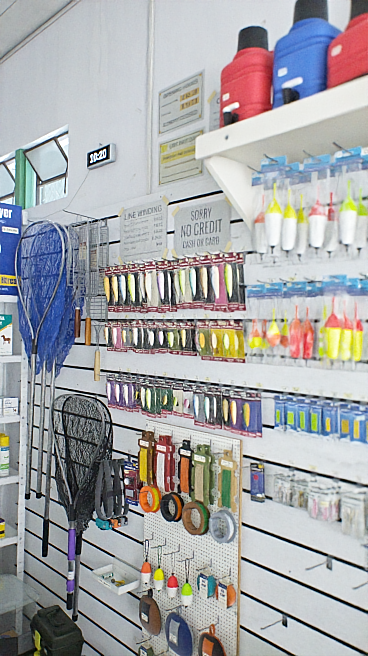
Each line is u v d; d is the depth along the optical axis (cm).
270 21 176.4
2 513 306.0
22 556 286.0
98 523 216.9
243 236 180.8
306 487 156.3
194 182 201.4
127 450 225.8
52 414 251.6
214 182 191.0
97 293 228.2
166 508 200.3
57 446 247.5
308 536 160.7
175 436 201.5
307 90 134.0
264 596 172.4
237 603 178.2
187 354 194.7
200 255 182.7
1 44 307.2
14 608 298.4
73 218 259.6
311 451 160.3
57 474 248.3
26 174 307.3
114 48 240.0
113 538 232.2
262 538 173.2
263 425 175.2
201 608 190.3
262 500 170.8
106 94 244.2
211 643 180.1
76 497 233.8
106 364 237.9
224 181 159.2
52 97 279.8
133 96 229.5
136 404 216.7
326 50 132.8
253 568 175.8
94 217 246.4
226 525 176.1
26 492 249.4
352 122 130.9
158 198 213.4
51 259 267.7
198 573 191.6
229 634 180.6
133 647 221.0
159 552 207.4
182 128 206.7
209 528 181.4
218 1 193.7
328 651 155.4
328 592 155.6
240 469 178.4
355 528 145.7
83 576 248.8
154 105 219.2
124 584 215.5
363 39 119.1
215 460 186.3
